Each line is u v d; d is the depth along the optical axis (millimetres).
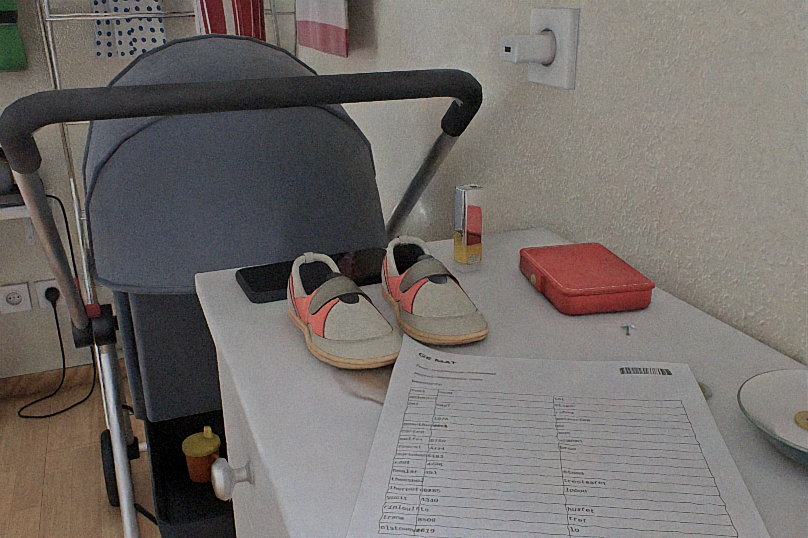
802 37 551
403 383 541
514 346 601
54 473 1877
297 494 430
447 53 1115
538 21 853
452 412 508
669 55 681
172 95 744
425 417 503
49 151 2067
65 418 2115
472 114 912
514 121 958
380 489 432
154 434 1610
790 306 594
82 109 719
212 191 890
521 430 487
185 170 898
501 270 759
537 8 854
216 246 885
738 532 395
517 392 532
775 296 606
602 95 781
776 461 454
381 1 1339
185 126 912
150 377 1168
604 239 812
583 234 848
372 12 1390
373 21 1392
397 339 566
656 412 506
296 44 1837
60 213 2128
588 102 806
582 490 429
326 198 941
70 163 1829
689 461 454
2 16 1829
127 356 1140
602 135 791
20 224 2100
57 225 2136
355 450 470
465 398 525
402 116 1320
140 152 917
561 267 697
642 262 757
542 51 823
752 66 596
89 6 1989
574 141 840
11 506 1759
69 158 1821
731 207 637
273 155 920
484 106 1029
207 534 1281
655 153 717
